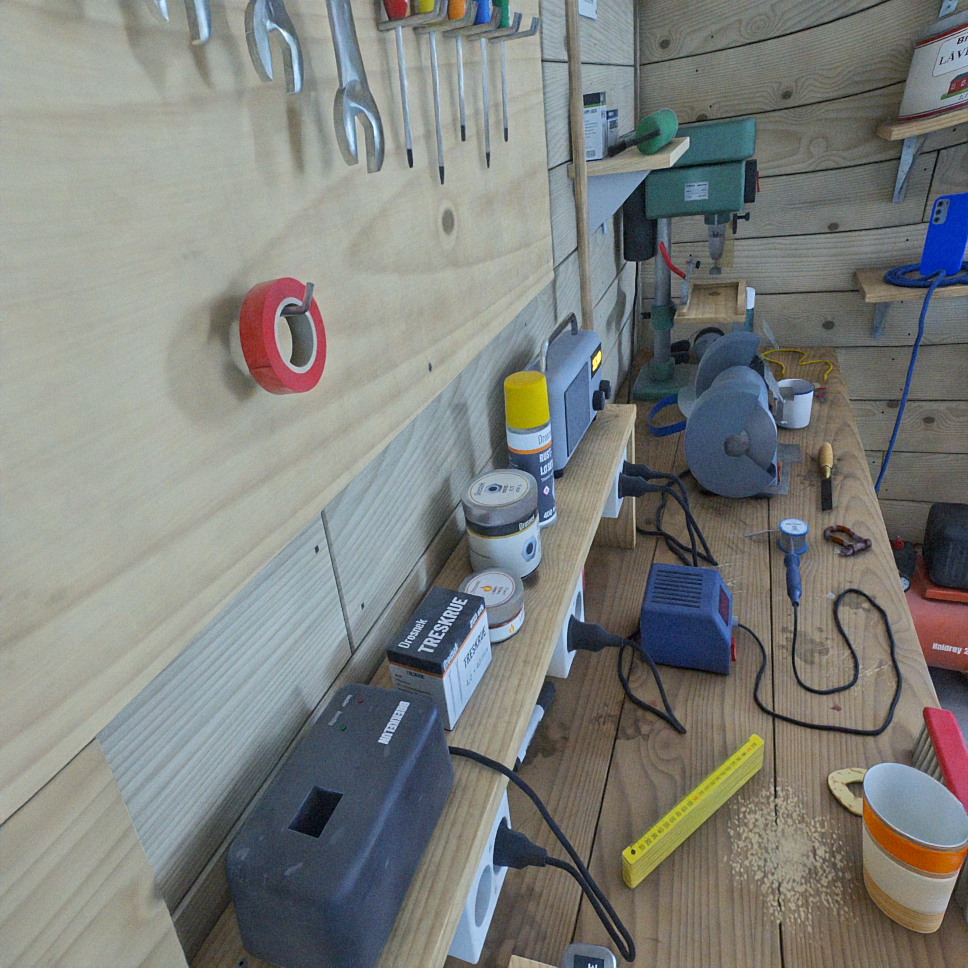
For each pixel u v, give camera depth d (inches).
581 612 32.67
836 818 29.27
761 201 75.86
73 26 12.71
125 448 13.76
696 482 55.36
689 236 80.14
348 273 21.10
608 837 29.93
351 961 15.82
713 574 38.72
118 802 14.08
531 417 30.76
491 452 37.29
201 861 17.93
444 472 31.41
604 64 60.76
